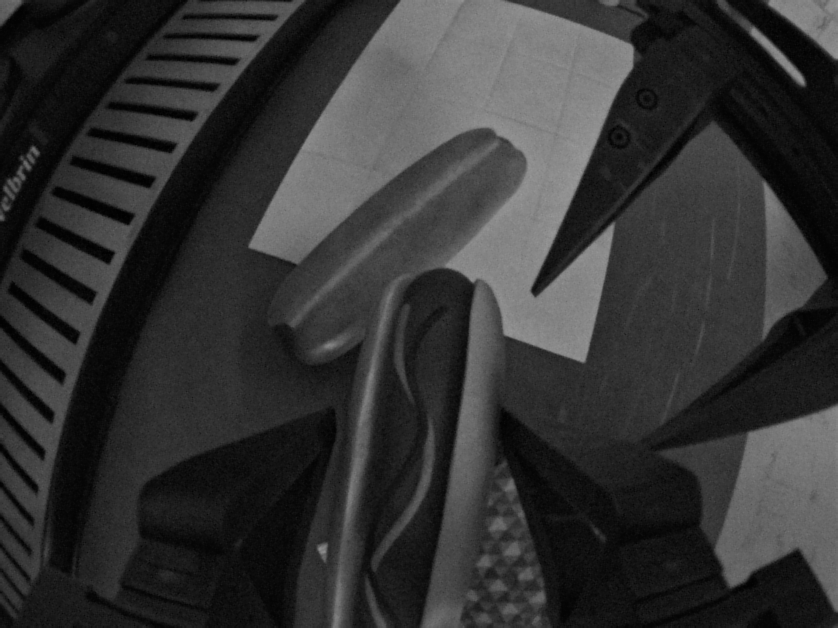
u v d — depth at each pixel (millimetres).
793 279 309
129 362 203
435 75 251
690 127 107
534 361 205
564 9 278
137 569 56
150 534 63
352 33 265
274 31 221
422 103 244
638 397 200
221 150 225
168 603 52
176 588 55
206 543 63
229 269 217
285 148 237
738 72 85
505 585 163
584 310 211
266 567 91
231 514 68
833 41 1074
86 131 206
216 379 202
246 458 89
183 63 217
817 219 97
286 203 226
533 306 211
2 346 168
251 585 72
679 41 89
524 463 120
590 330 208
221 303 212
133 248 181
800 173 109
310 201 226
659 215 227
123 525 179
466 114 242
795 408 80
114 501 182
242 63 214
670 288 215
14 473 149
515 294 213
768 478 263
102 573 169
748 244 224
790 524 249
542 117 243
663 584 55
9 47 178
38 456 154
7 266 182
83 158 202
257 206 227
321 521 185
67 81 178
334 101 245
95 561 171
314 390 201
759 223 229
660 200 230
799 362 79
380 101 245
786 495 257
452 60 255
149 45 226
